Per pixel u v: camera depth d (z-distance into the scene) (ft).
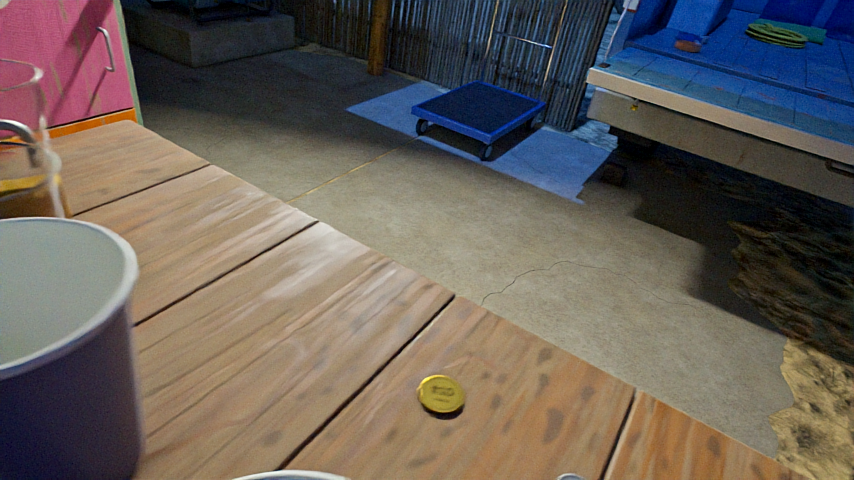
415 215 7.050
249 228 1.377
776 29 8.189
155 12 10.885
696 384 5.164
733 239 7.711
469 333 1.166
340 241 1.384
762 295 6.594
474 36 10.683
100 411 0.658
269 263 1.271
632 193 8.514
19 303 0.750
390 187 7.582
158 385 0.944
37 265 0.736
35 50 3.519
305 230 1.407
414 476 0.868
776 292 6.692
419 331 1.158
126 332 0.667
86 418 0.641
